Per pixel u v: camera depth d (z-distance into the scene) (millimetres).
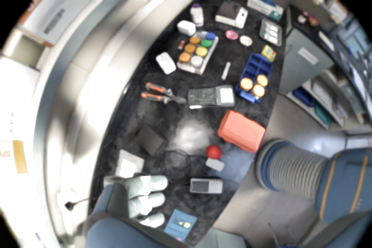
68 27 78
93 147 431
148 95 492
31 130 73
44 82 71
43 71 77
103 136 466
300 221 1057
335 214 207
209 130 480
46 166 211
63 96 224
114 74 381
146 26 369
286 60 696
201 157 453
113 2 85
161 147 494
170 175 490
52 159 236
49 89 80
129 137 522
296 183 627
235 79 477
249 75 464
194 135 486
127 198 92
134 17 276
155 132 471
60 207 255
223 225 1238
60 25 64
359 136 611
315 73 567
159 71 522
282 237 1081
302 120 1177
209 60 496
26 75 53
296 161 699
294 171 673
